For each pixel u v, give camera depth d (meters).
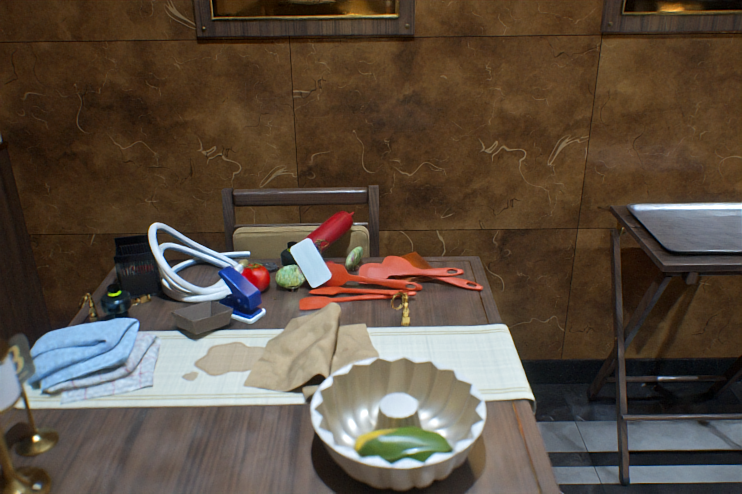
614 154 2.078
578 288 2.274
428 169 2.097
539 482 0.972
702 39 1.936
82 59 1.955
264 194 1.750
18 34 1.926
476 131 2.047
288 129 2.043
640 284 2.269
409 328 1.357
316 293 1.499
